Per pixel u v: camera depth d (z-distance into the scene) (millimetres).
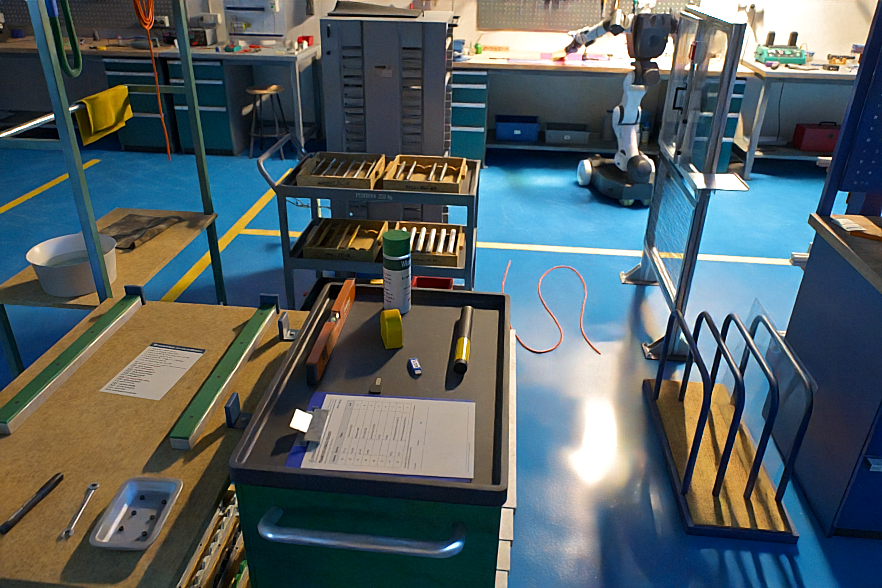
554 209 4981
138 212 2755
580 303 3683
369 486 1106
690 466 2289
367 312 1640
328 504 1146
